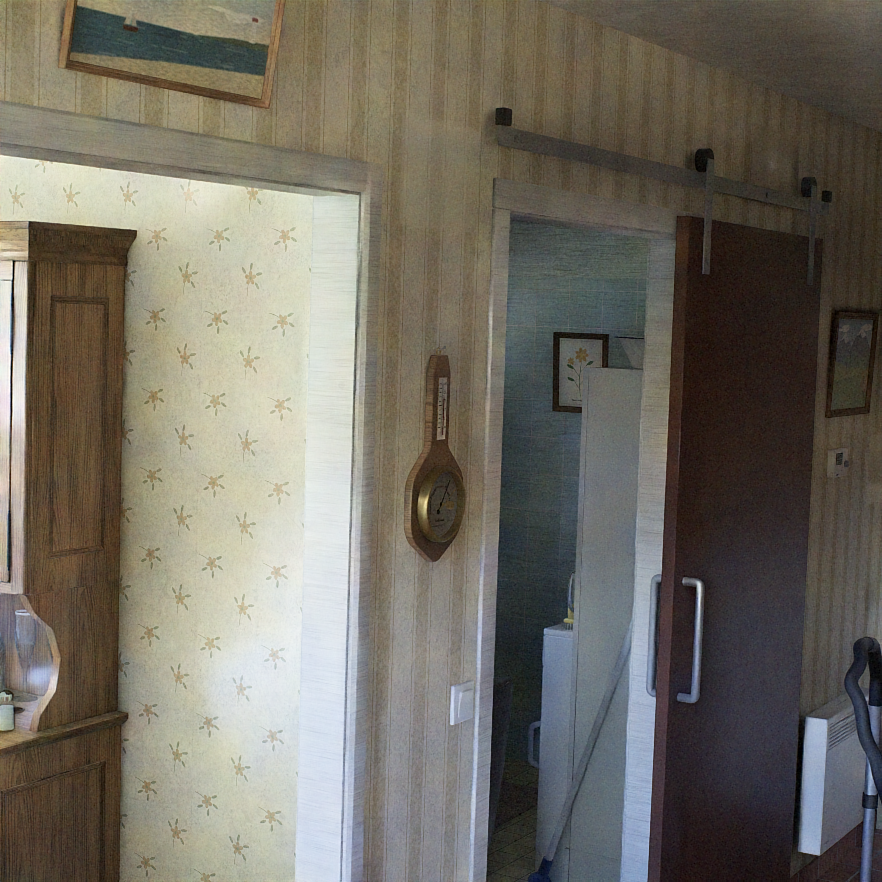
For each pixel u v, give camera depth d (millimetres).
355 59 2839
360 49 2849
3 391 3383
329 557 2949
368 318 2907
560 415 6541
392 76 2940
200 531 3525
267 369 3407
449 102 3111
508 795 6193
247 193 3413
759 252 4408
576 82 3548
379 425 2982
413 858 3187
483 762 3375
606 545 4584
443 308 3143
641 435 4213
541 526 6612
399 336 3018
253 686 3468
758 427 4490
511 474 6674
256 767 3474
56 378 3418
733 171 4348
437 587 3194
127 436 3625
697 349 4087
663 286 4154
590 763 4643
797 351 4719
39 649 3755
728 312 4246
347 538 2925
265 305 3402
